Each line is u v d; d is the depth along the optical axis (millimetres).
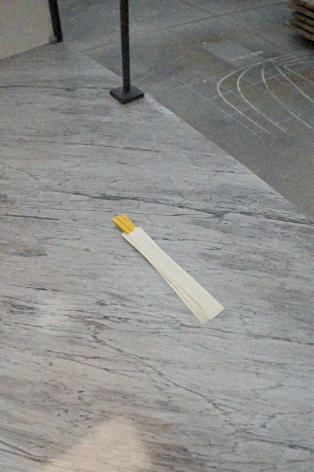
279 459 402
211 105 1976
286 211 602
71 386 459
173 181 645
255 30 2578
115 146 703
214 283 531
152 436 424
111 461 410
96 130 734
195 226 589
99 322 505
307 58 2323
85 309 516
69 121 755
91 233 587
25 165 684
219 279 535
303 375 454
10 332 501
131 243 566
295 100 2012
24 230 596
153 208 612
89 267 553
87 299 524
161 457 411
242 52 2353
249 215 598
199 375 461
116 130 731
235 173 653
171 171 659
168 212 606
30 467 408
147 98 794
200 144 700
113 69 2234
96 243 576
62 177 660
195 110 1950
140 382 459
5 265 561
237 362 468
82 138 721
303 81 2139
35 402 449
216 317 503
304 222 588
